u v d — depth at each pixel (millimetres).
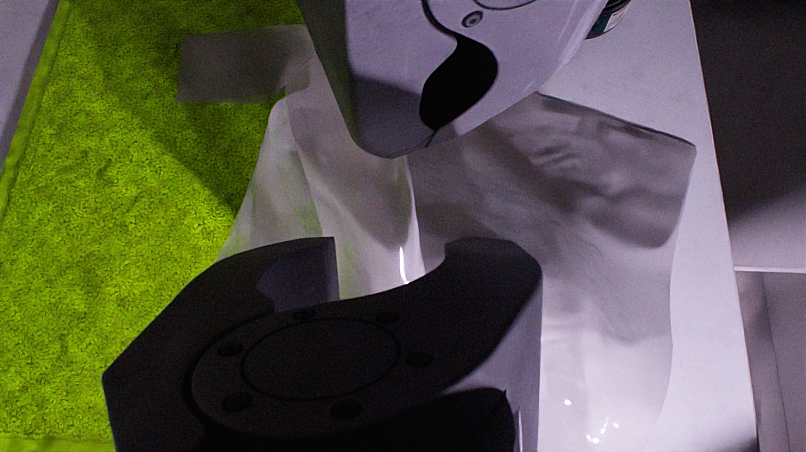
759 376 893
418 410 81
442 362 90
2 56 417
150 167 380
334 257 189
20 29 426
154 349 98
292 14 424
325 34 125
